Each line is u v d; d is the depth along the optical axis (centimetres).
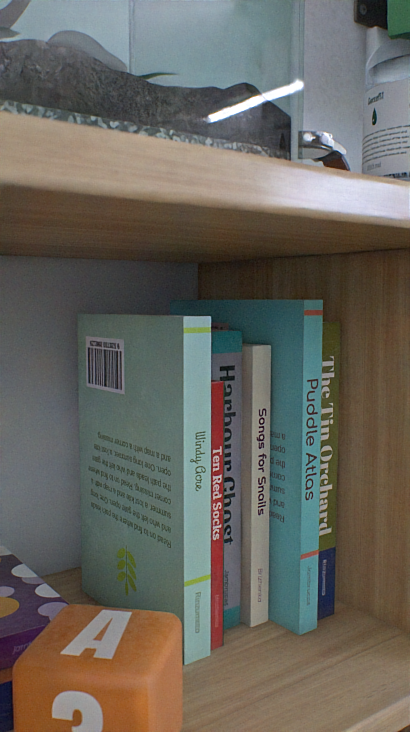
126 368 44.4
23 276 51.6
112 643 30.5
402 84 36.2
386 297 45.0
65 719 28.7
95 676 28.4
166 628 32.1
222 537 42.5
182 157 23.7
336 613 47.7
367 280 46.2
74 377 54.8
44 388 53.3
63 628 31.9
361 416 47.2
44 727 28.9
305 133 44.1
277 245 41.7
